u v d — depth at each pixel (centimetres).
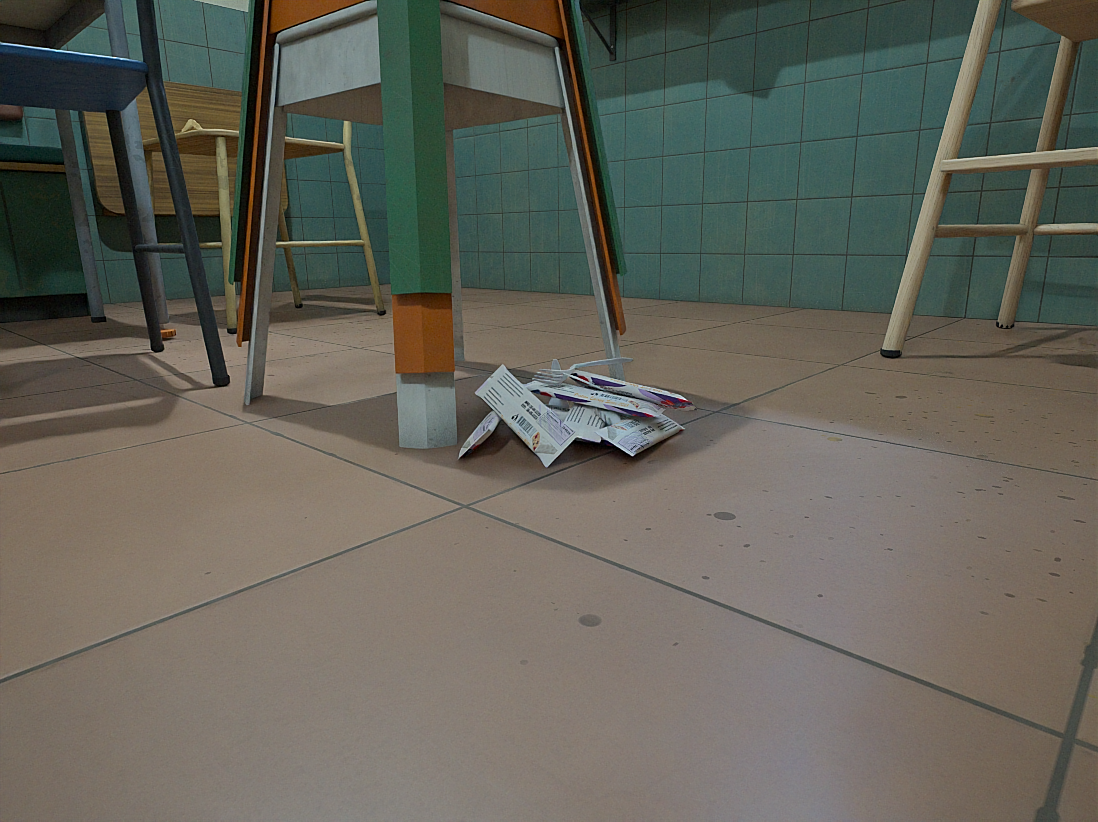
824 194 186.8
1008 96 155.5
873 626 38.2
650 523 52.2
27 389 103.1
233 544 49.6
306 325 174.4
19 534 51.9
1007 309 148.7
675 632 37.9
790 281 197.7
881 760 28.5
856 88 176.4
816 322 166.0
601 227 91.0
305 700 32.8
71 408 90.9
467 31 74.3
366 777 28.0
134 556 48.0
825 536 49.5
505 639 37.5
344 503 57.0
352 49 73.9
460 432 77.2
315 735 30.4
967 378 101.3
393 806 26.6
